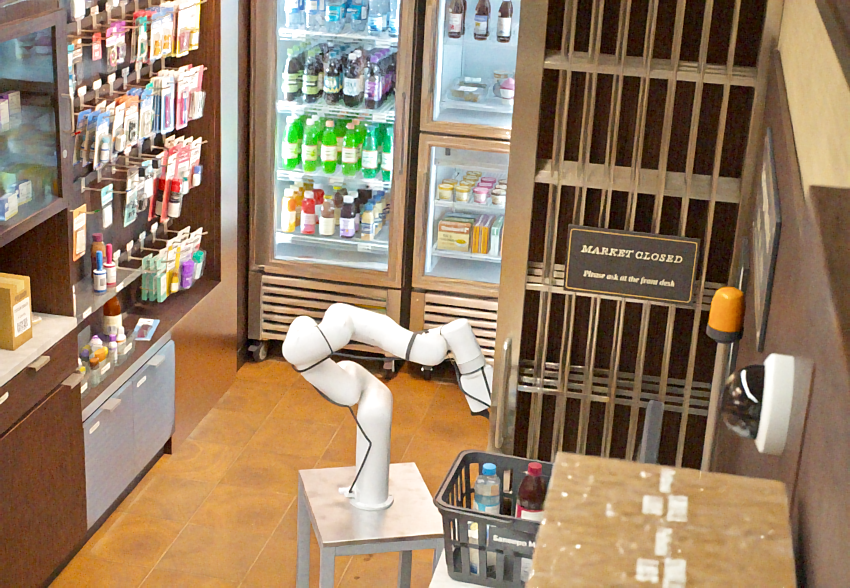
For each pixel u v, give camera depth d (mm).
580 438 3413
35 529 4346
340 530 3724
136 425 5090
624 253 3166
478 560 3083
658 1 2973
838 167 1434
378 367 6486
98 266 4941
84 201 5031
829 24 1397
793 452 1397
